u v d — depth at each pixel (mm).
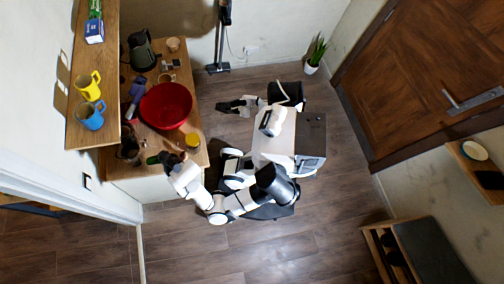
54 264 1879
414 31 1600
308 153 974
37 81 808
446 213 1581
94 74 1091
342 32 2341
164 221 2048
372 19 1937
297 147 994
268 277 1858
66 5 1133
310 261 1906
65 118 985
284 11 2146
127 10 1861
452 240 1578
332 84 2638
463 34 1338
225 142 2369
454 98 1426
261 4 2039
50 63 916
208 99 2577
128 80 1619
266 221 2051
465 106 1367
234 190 1990
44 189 762
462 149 1308
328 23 2364
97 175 1242
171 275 1863
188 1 1896
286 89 1123
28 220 2025
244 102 1458
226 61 2641
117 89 1055
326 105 2555
